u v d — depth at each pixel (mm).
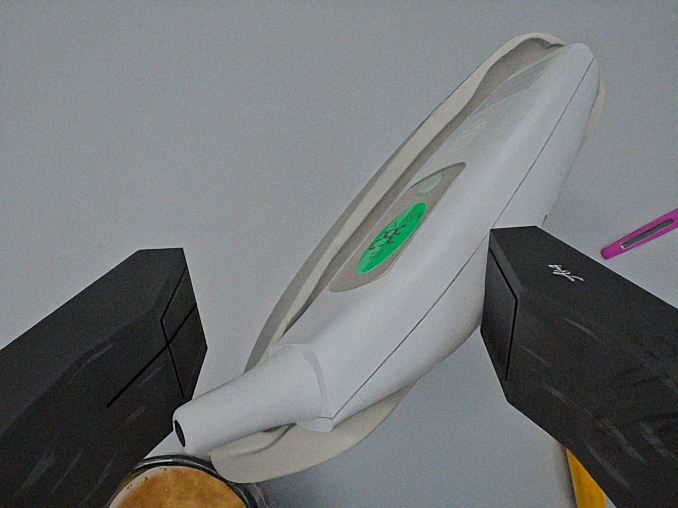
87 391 75
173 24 340
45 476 68
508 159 114
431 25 343
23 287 298
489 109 143
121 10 342
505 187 111
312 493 276
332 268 126
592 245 310
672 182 320
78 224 308
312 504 274
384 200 141
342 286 111
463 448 282
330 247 124
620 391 70
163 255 97
